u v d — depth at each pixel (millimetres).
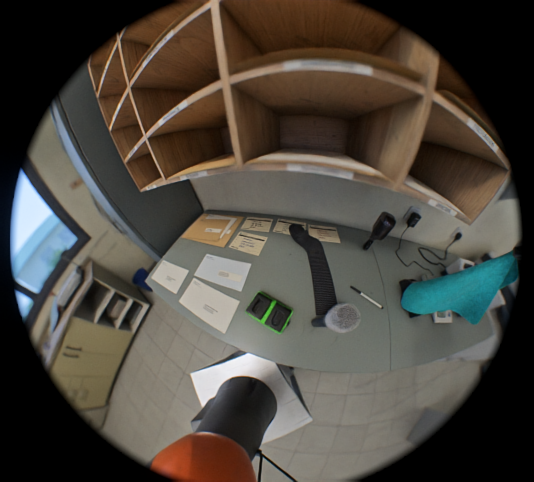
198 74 102
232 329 268
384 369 123
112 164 184
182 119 140
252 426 83
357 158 216
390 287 277
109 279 616
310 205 520
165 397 343
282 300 319
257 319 273
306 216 574
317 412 331
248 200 611
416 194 92
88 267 439
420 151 135
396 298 245
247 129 146
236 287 356
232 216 638
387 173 117
